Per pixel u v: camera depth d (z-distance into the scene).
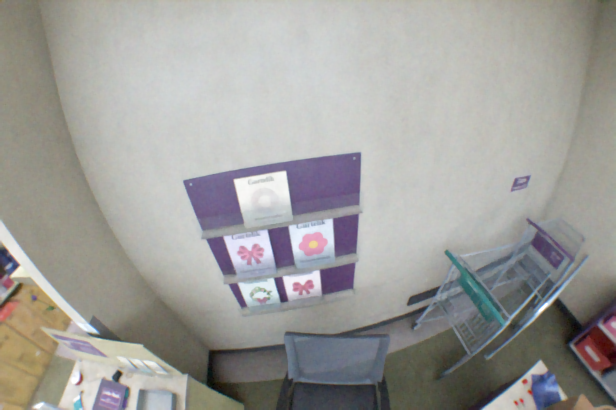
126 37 0.435
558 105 0.874
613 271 0.710
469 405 0.947
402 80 0.715
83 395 0.453
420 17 0.582
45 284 0.364
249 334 1.431
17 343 0.693
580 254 1.086
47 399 0.658
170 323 1.118
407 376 1.308
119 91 0.528
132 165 0.680
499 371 1.079
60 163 0.481
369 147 0.842
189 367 1.133
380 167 0.899
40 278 0.348
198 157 0.733
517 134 0.941
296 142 0.780
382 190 0.963
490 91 0.777
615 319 0.531
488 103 0.811
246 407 1.183
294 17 0.548
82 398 0.438
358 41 0.620
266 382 1.375
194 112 0.648
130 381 0.615
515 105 0.835
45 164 0.402
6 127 0.228
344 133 0.794
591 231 0.968
